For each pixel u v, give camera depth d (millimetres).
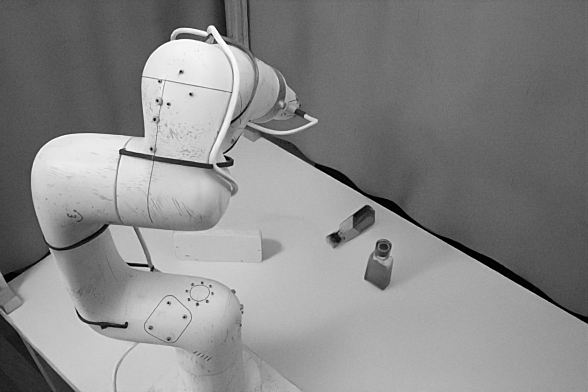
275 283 1005
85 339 921
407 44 910
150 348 913
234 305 641
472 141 924
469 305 982
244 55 611
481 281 1018
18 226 960
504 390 876
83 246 552
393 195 1140
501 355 918
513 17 771
